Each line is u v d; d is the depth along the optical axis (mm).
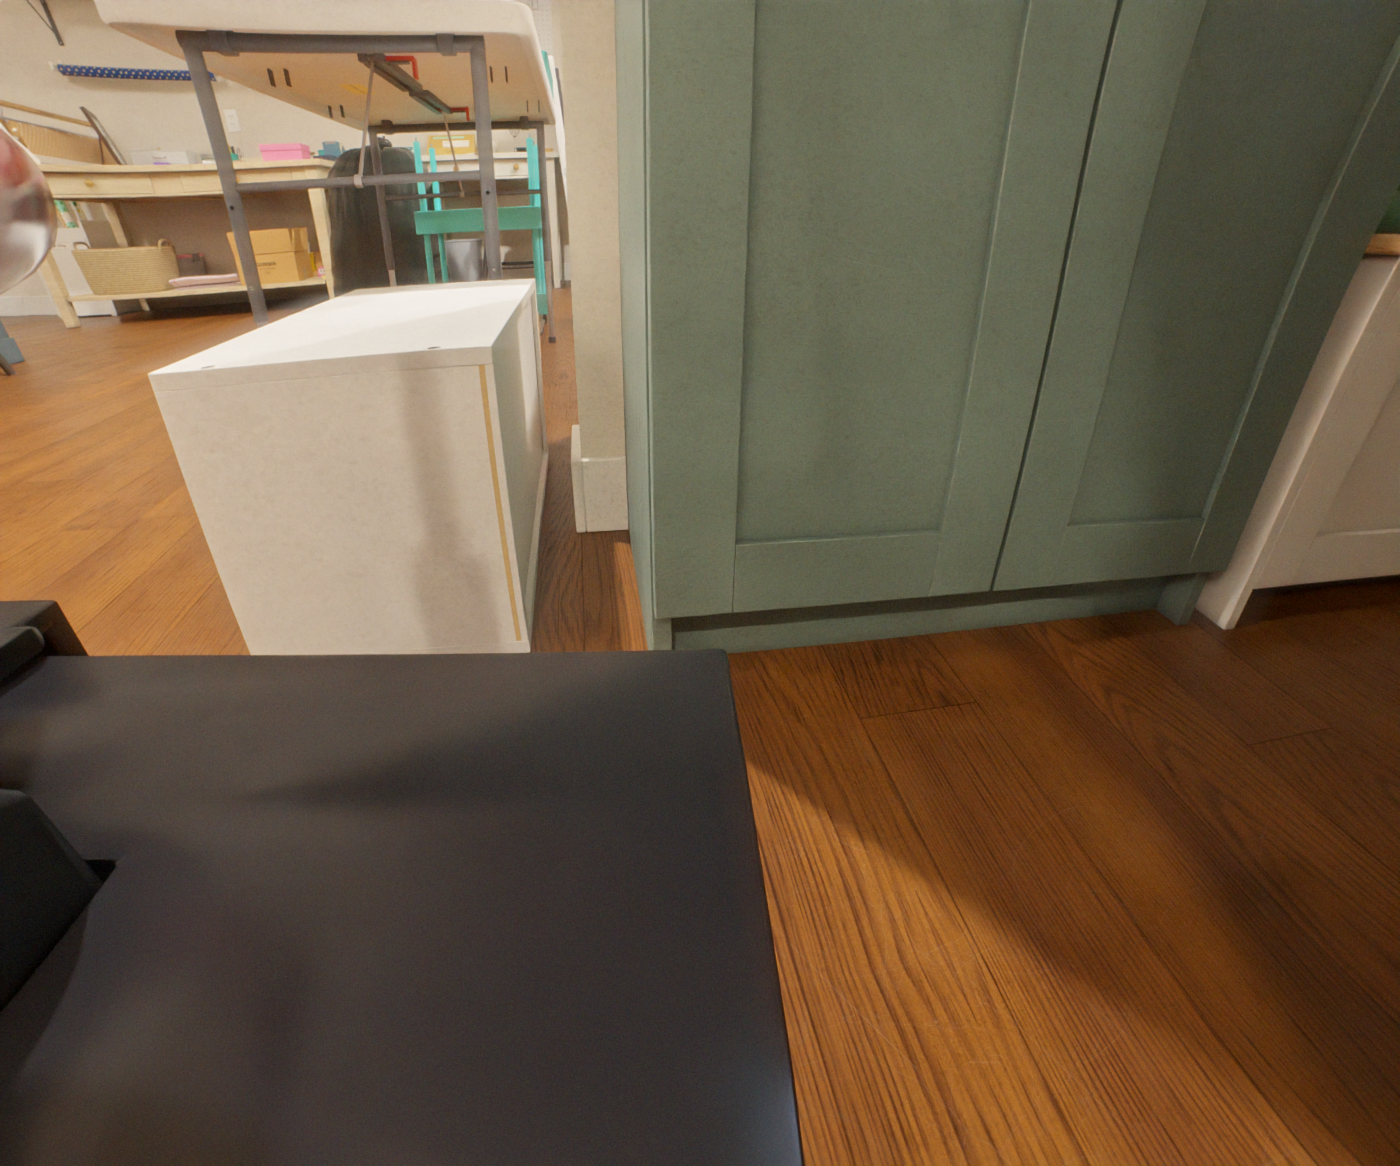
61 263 3255
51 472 1170
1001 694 654
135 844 113
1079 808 523
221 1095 81
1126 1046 357
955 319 509
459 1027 91
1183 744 586
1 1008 90
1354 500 700
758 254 460
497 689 160
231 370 503
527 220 2091
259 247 3065
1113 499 630
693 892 114
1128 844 489
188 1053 85
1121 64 418
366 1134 79
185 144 3294
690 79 387
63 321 3271
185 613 745
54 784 123
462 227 2063
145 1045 85
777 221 450
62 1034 86
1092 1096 335
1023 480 590
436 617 660
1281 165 481
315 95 1349
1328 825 497
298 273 3191
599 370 848
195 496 549
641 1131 82
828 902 453
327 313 762
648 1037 92
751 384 510
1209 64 433
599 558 883
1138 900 444
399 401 546
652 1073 88
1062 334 522
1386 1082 339
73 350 2421
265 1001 92
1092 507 631
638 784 134
